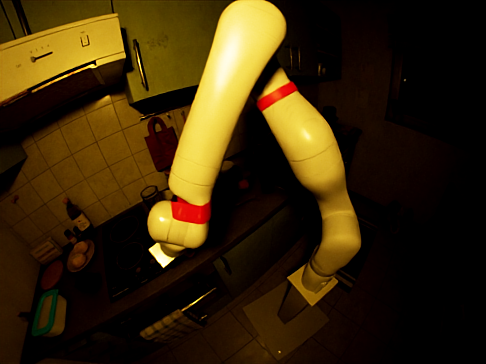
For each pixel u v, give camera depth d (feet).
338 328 2.672
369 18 2.537
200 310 2.508
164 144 2.738
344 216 1.009
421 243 3.605
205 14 1.404
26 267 1.270
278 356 2.442
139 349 1.988
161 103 2.529
